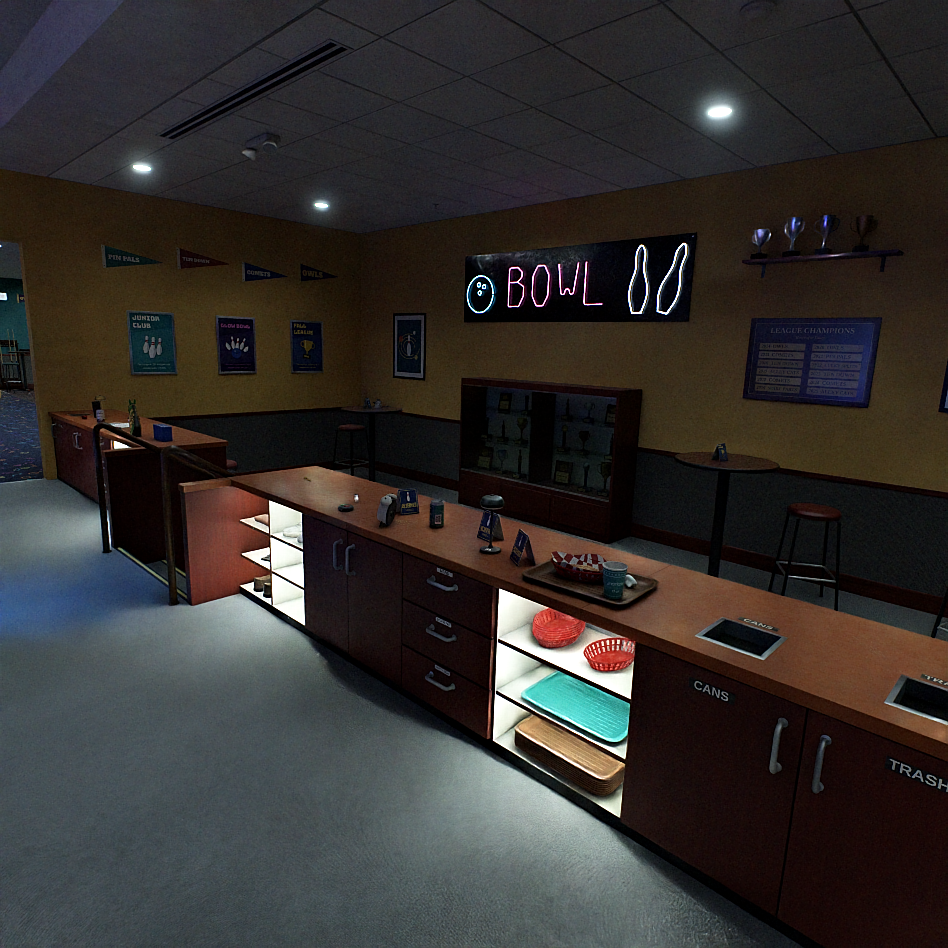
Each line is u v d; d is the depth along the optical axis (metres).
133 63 3.556
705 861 1.809
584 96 3.820
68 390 6.643
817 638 1.848
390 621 2.747
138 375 7.111
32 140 5.048
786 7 2.773
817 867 1.588
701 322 5.644
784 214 5.064
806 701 1.554
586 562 2.337
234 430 8.028
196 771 2.255
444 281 7.848
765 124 4.189
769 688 1.615
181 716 2.579
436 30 3.074
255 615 3.542
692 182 5.547
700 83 3.586
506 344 7.269
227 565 3.754
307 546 3.167
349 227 8.445
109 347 6.855
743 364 5.433
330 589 3.064
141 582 3.963
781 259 4.964
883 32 2.960
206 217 7.365
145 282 7.009
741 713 1.679
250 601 3.729
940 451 4.540
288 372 8.441
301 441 8.753
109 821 2.011
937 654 1.771
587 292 6.413
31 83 4.073
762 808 1.670
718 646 1.777
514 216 6.962
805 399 5.111
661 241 5.798
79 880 1.791
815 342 5.014
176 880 1.801
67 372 6.610
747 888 1.728
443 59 3.384
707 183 5.458
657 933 1.684
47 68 3.802
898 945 1.479
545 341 6.876
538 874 1.861
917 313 4.535
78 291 6.565
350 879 1.823
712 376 5.634
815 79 3.485
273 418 8.392
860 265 4.743
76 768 2.251
